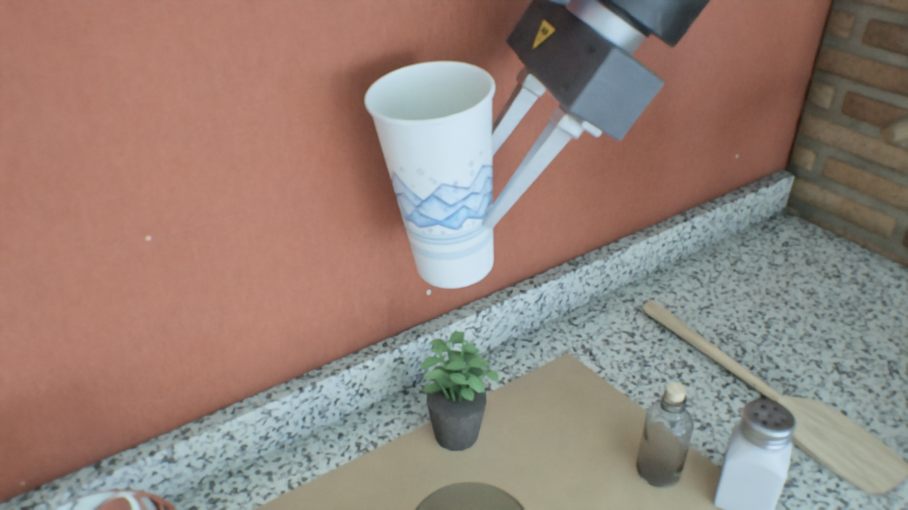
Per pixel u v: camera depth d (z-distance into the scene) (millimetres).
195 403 635
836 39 927
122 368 578
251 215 582
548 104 716
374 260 678
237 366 643
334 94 576
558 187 780
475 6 614
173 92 503
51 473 584
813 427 704
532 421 716
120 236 528
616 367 783
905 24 857
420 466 671
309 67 553
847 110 941
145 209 530
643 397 746
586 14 514
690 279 916
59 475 589
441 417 655
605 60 478
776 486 595
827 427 704
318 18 539
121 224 525
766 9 849
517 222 768
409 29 588
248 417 649
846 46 920
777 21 872
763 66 898
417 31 593
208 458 643
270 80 540
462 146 513
